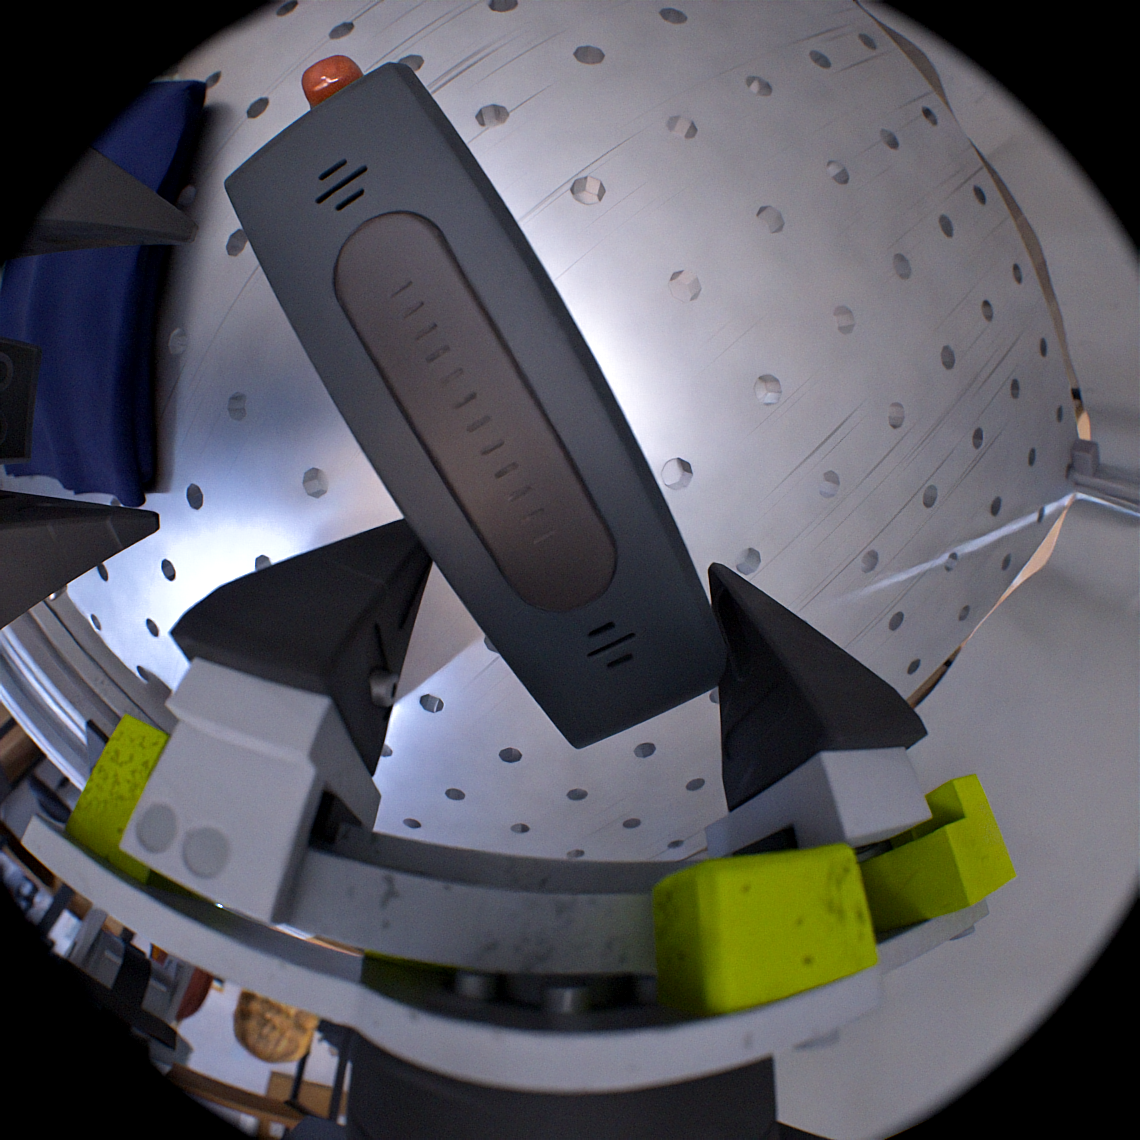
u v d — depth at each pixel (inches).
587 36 2.92
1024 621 6.65
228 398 4.82
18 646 4.45
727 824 2.73
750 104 3.48
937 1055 2.38
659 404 5.48
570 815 8.80
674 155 3.95
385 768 7.91
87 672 6.11
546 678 3.27
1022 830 4.44
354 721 2.00
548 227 4.39
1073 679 4.81
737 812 2.66
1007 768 5.56
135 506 4.74
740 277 4.76
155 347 4.20
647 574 2.97
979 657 7.39
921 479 6.10
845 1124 2.28
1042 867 3.57
